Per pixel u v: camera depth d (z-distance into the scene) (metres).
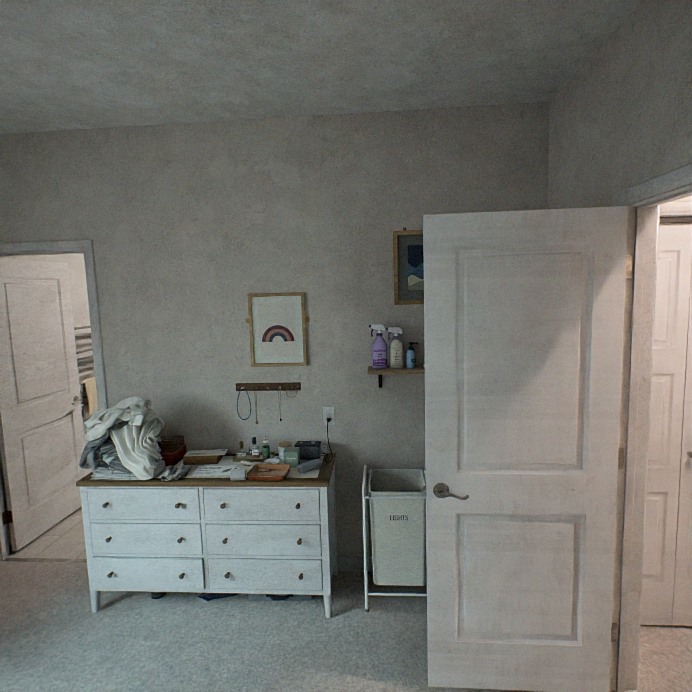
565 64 2.143
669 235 2.180
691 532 2.343
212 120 2.704
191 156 2.750
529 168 2.623
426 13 1.711
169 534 2.554
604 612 1.968
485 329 1.874
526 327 1.860
